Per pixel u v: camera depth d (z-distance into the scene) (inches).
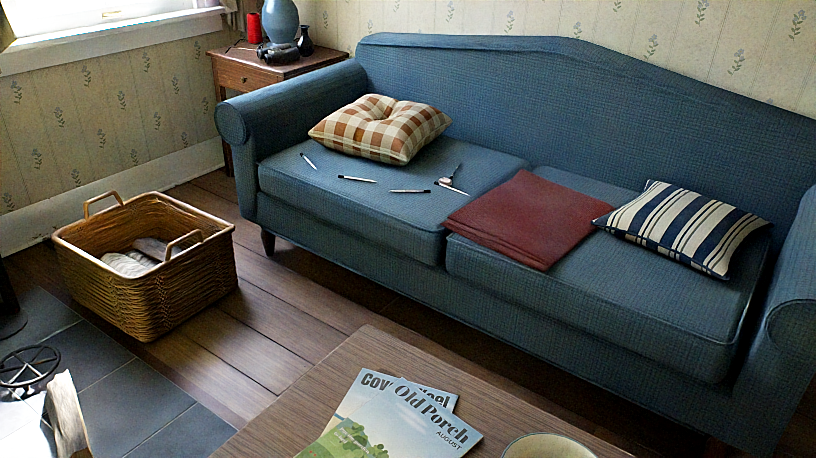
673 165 75.44
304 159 82.28
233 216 103.88
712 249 60.74
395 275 75.95
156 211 89.76
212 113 115.28
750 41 71.99
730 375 57.41
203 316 80.84
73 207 97.86
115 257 83.37
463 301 70.75
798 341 49.07
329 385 46.78
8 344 74.61
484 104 87.92
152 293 73.30
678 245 62.38
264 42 110.63
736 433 56.52
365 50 96.85
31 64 85.63
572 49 77.64
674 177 75.97
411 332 79.47
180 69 106.44
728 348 53.32
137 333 75.18
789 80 71.26
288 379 71.51
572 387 72.00
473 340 78.61
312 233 82.49
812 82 70.01
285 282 88.01
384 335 52.01
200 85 110.98
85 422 64.75
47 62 87.30
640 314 56.62
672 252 62.81
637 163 78.05
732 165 71.37
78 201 98.23
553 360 66.34
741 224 64.84
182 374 71.59
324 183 76.89
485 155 85.95
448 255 67.70
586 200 72.31
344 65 96.67
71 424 61.01
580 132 80.93
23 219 91.89
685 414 59.10
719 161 72.05
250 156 83.62
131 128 102.35
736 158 70.80
